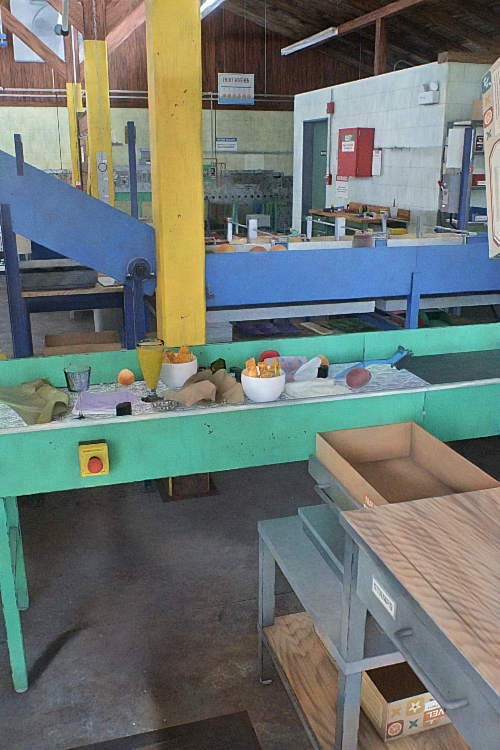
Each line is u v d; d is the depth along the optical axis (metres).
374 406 2.084
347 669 1.387
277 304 3.954
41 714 1.938
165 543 2.820
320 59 13.822
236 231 13.187
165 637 2.262
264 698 2.004
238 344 2.370
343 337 2.478
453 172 6.697
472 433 2.222
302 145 10.356
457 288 3.481
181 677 2.085
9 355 5.502
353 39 12.522
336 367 2.421
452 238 3.790
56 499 3.180
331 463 1.735
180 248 2.886
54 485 1.863
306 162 10.417
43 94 12.558
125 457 1.899
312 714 1.675
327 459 1.759
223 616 2.368
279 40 13.486
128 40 12.706
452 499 1.363
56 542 2.822
